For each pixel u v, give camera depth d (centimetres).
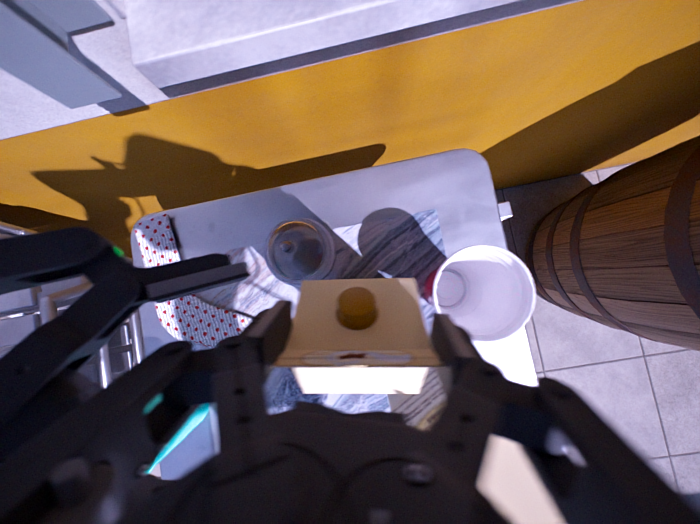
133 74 29.6
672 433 103.3
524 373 35.1
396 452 5.8
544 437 7.6
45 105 31.5
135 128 37.9
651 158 68.5
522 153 76.1
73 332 8.3
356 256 37.5
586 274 76.3
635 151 94.9
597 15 33.1
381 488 5.1
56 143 38.0
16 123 33.3
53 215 60.5
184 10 23.1
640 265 60.7
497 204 36.6
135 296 9.3
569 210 87.1
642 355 105.9
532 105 51.4
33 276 9.3
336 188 38.3
